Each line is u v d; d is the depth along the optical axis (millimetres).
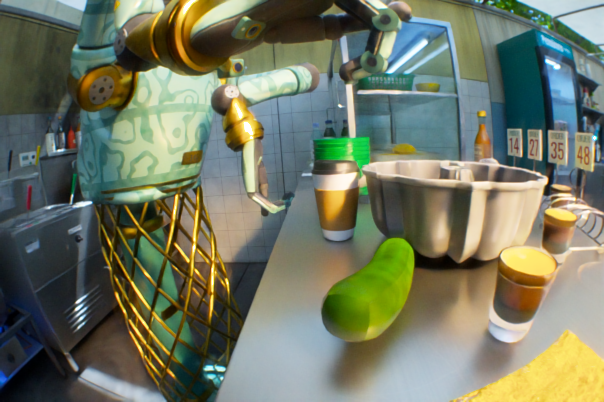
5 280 758
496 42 1621
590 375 52
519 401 74
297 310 219
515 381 89
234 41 137
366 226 417
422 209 238
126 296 515
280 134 2021
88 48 248
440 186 216
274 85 456
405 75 891
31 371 701
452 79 1782
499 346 128
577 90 1078
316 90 1918
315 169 353
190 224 2253
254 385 138
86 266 1107
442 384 116
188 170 495
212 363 1114
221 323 1452
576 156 311
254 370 151
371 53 115
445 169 305
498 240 207
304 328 194
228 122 405
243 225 2211
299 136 2011
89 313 1052
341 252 331
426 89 929
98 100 309
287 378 143
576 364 69
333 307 146
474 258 244
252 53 1882
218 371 866
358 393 125
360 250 331
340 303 144
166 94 399
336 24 139
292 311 218
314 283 263
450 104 1836
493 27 1583
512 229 202
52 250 877
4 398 392
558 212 200
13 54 823
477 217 209
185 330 687
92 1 196
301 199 642
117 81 323
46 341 808
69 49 1411
